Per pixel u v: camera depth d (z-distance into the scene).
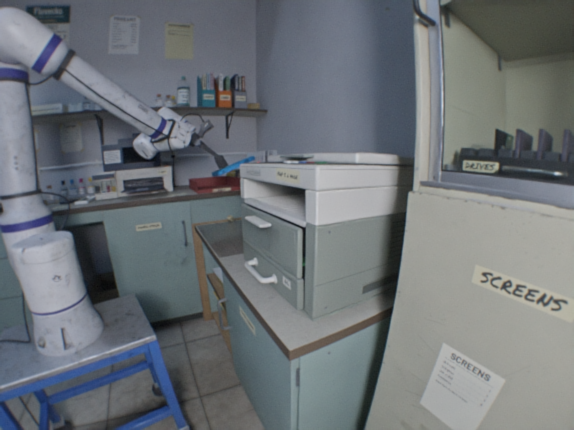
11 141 0.477
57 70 0.469
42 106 1.133
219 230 1.188
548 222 0.205
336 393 0.548
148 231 1.204
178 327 1.405
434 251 0.345
